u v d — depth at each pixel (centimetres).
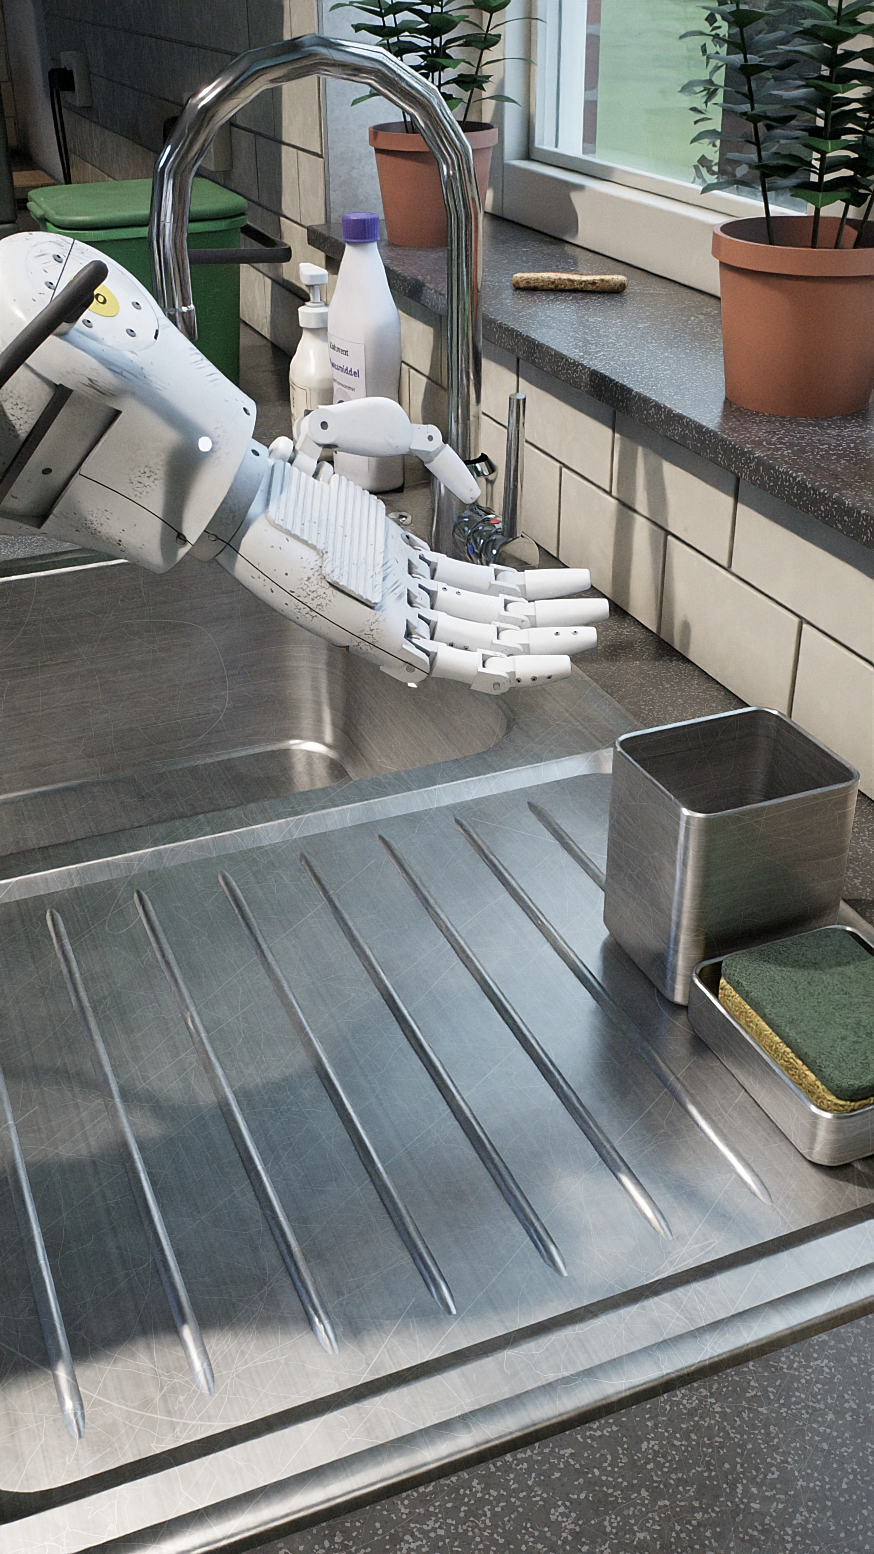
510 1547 44.7
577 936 72.6
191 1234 56.2
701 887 63.6
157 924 73.4
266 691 123.9
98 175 252.6
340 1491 46.0
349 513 62.2
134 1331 52.3
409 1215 56.7
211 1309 53.2
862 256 82.3
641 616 103.0
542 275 119.0
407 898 75.6
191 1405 49.6
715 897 64.1
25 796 119.1
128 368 52.7
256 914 74.5
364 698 117.4
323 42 83.1
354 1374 50.7
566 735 89.1
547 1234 55.8
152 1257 55.3
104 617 115.9
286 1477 46.6
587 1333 51.3
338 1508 45.6
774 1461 47.1
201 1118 61.8
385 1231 56.3
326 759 124.1
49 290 51.9
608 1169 59.0
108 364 52.1
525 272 126.0
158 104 202.8
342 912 74.1
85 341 51.6
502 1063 64.6
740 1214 56.8
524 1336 51.3
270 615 121.2
